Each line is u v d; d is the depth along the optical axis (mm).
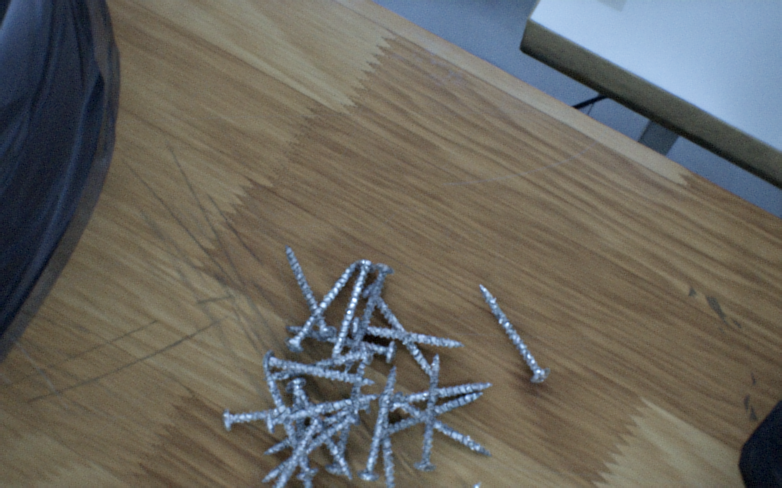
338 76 624
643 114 661
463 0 1456
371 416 585
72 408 584
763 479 564
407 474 579
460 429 584
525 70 1436
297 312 596
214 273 600
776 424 566
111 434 581
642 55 629
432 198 610
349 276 597
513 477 579
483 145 617
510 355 592
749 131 620
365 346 575
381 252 603
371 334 594
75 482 576
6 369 588
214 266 601
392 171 613
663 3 635
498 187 612
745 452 572
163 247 603
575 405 587
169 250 602
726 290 601
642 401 588
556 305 598
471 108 621
